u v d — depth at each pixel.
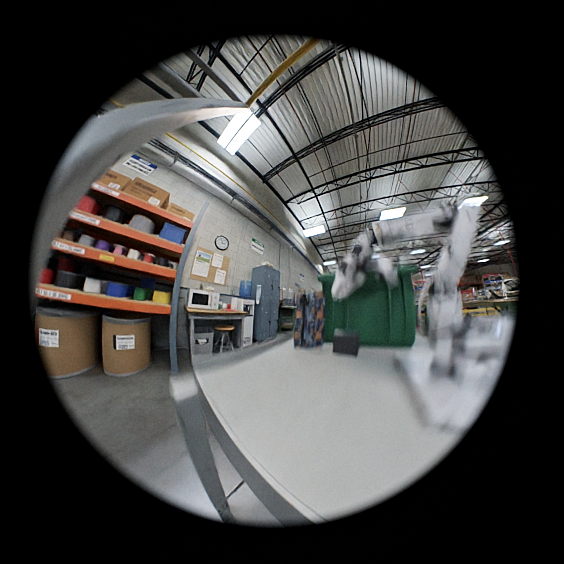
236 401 0.072
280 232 3.623
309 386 0.101
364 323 0.206
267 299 2.278
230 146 1.488
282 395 0.088
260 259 2.904
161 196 0.654
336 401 0.068
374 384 0.074
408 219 0.079
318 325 0.247
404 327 0.136
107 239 0.414
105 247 0.304
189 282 1.435
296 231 5.353
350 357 0.162
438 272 0.054
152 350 0.788
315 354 0.201
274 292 2.500
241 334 1.524
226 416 0.051
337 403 0.065
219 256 1.911
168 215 0.742
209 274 1.730
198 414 0.061
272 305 2.398
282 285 3.701
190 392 0.067
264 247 3.082
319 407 0.065
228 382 0.100
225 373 0.118
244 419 0.052
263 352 0.213
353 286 0.201
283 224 4.222
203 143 1.245
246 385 0.101
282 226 4.127
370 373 0.098
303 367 0.152
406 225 0.081
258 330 2.051
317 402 0.072
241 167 2.366
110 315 0.394
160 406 0.261
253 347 0.194
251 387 0.099
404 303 0.146
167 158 0.796
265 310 2.193
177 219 0.833
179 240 0.907
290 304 3.329
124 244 0.596
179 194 1.171
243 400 0.075
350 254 0.177
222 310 1.490
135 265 0.521
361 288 0.231
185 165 1.078
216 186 1.724
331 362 0.158
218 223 1.897
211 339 1.205
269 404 0.073
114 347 0.290
